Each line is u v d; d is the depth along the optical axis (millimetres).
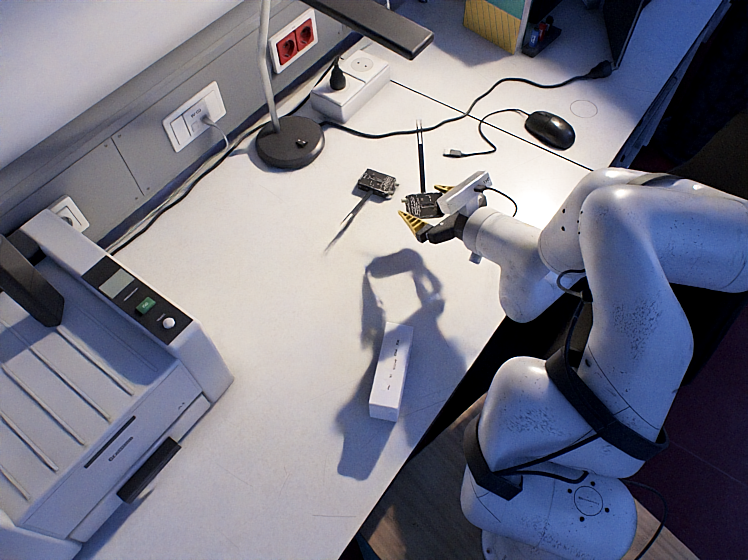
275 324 970
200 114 1083
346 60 1274
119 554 781
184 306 997
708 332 981
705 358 1001
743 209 495
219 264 1044
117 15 928
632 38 1368
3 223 869
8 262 671
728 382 1813
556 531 548
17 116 876
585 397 503
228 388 909
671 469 1672
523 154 1169
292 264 1038
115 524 802
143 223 1105
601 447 506
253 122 1344
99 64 945
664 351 466
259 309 988
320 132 1197
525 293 818
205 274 1033
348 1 819
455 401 1811
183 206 1125
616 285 469
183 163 1122
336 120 1242
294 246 1061
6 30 802
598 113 1228
